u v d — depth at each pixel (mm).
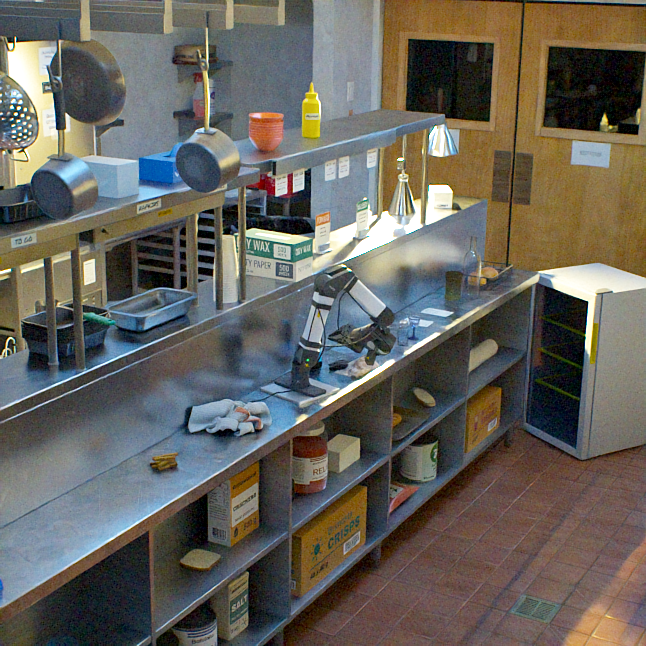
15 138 3388
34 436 3274
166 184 3564
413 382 5471
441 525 5293
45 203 2904
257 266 4436
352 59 7489
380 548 4885
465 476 5790
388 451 4734
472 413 5578
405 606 4636
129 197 3371
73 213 2881
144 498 3402
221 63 8068
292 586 4340
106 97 3666
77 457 3451
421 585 4789
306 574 4340
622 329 5862
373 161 4674
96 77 3651
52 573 2987
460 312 5209
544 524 5317
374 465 4635
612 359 5885
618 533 5248
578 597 4720
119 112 3724
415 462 5272
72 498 3394
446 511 5424
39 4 3577
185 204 3682
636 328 5908
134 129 7675
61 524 3240
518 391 6086
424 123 5037
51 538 3163
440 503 5501
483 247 5979
